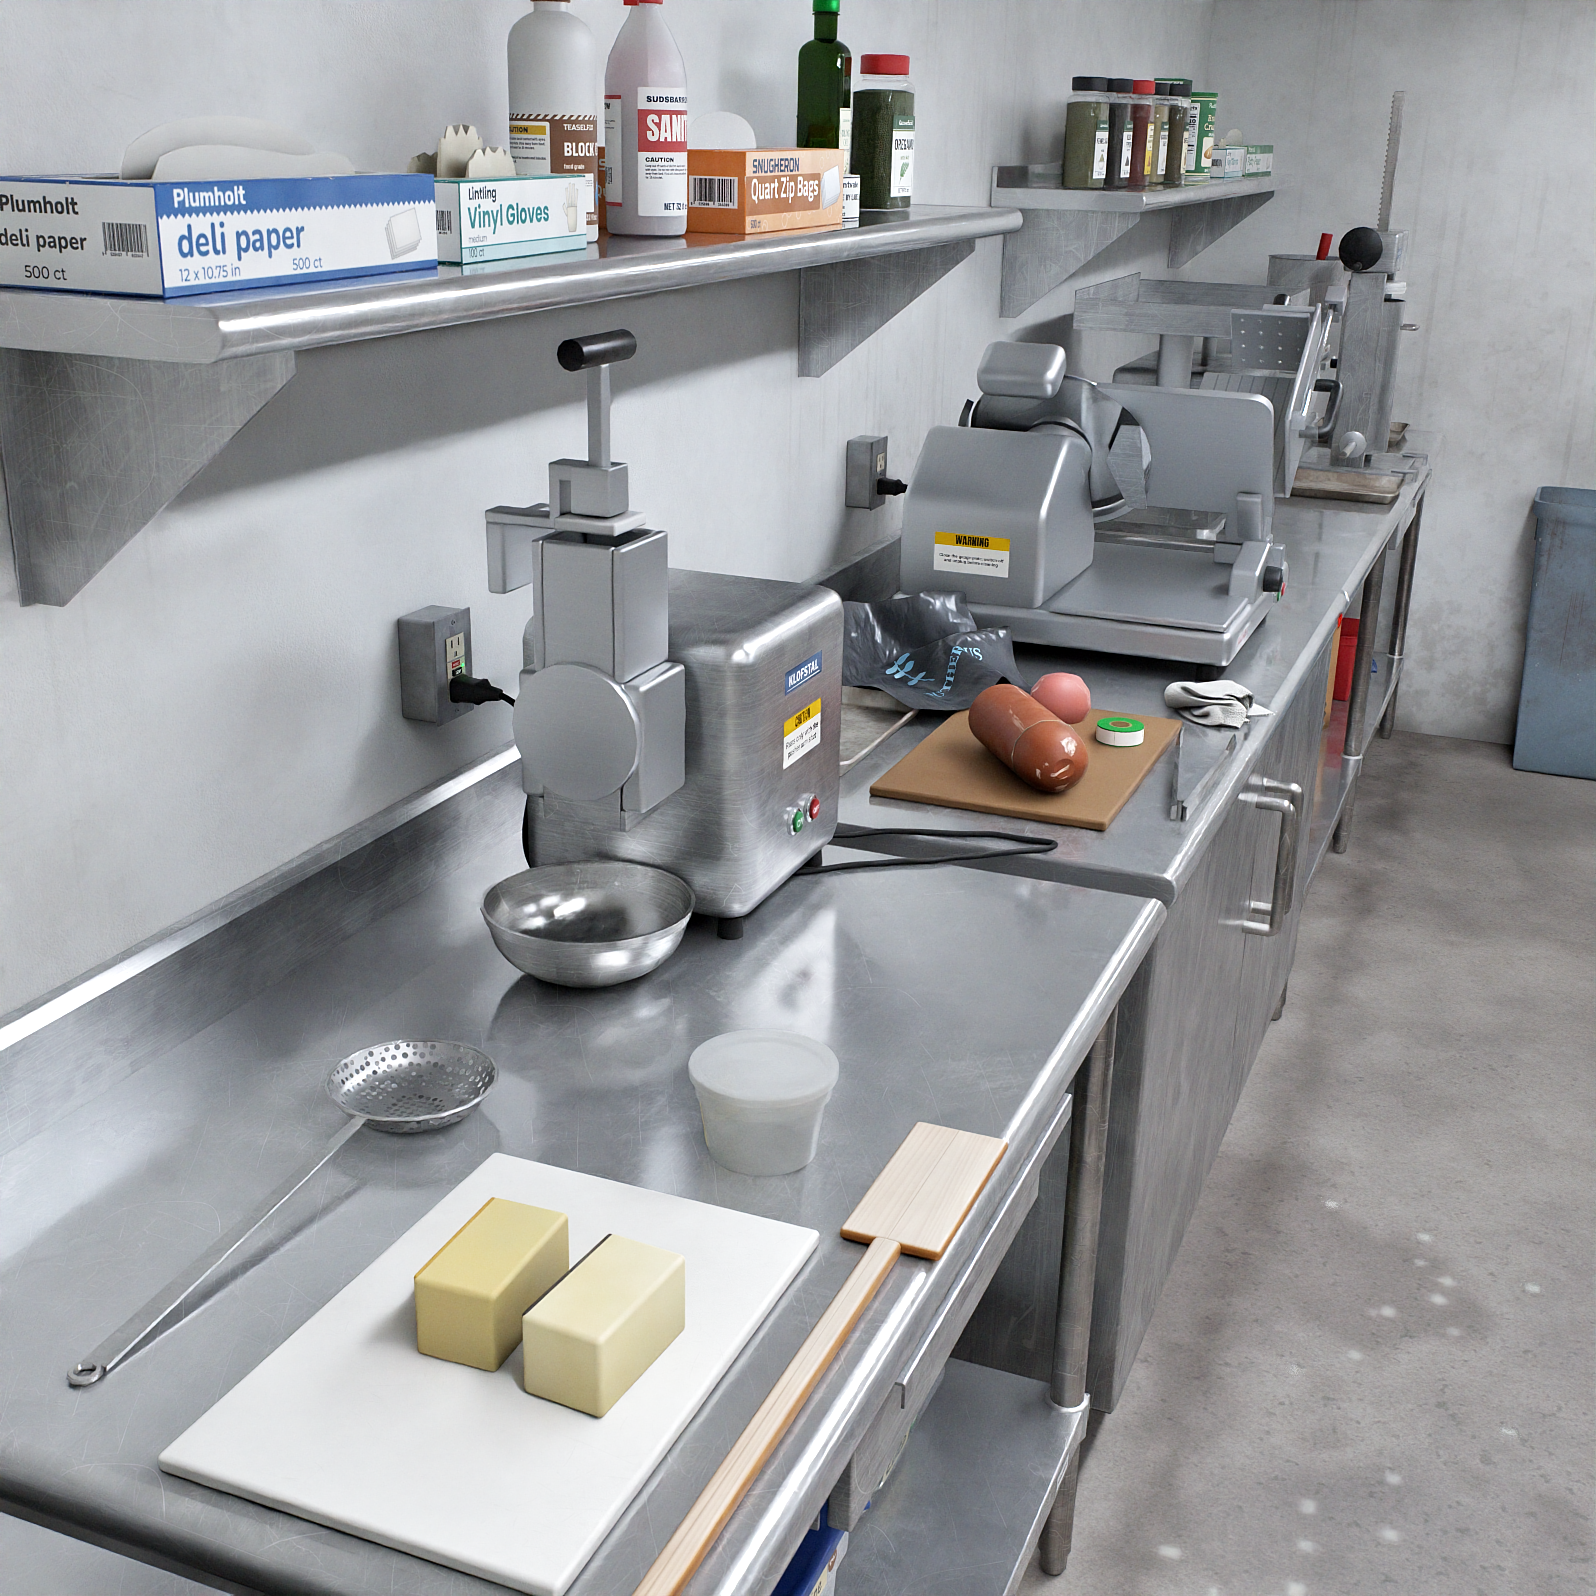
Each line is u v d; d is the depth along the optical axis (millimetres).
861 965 1886
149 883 1669
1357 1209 3143
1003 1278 2382
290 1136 1551
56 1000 1555
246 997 1778
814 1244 1405
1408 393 5345
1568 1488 2508
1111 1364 2364
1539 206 5075
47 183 1255
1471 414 5299
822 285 2821
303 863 1846
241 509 1709
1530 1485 2512
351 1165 1510
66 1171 1493
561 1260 1317
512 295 1516
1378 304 4497
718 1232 1408
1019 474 2917
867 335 2819
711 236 1998
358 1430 1189
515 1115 1591
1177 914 2269
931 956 1910
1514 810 5004
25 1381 1248
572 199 1742
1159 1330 2817
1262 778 2830
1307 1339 2804
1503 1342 2807
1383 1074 3593
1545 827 4887
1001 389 2936
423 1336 1254
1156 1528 2420
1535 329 5171
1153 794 2385
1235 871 2693
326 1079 1574
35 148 1426
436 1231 1401
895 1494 2103
